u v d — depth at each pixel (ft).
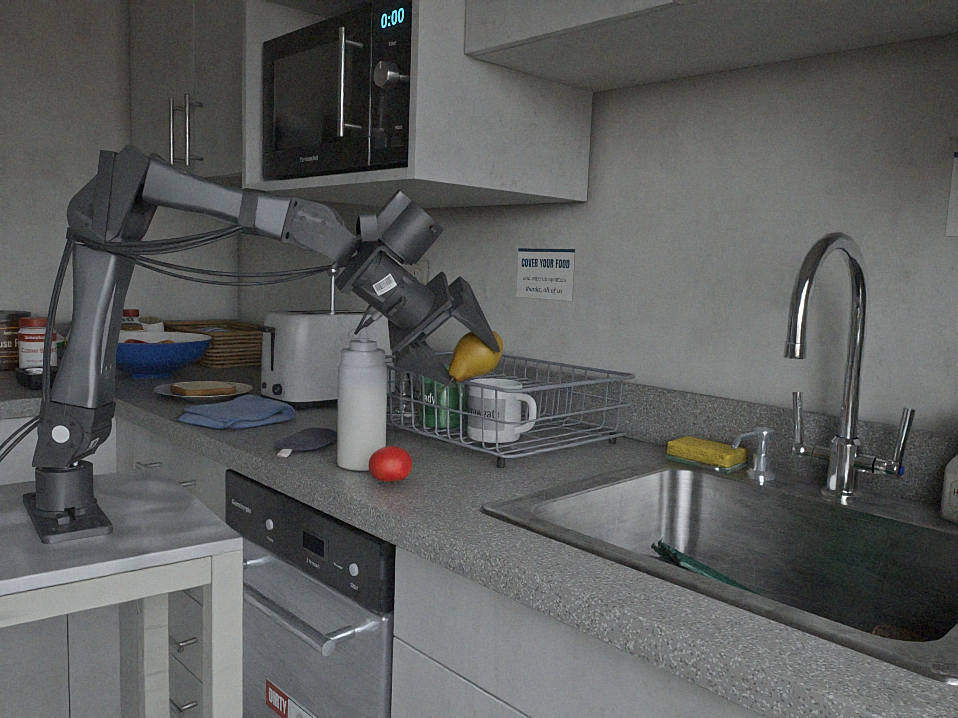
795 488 3.642
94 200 2.928
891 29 3.335
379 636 3.337
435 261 5.907
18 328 6.277
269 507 3.954
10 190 6.700
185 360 6.099
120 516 3.243
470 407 4.061
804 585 3.527
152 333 6.692
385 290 3.055
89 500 3.204
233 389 5.437
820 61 3.765
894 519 3.260
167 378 6.189
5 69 6.576
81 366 3.043
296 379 5.079
